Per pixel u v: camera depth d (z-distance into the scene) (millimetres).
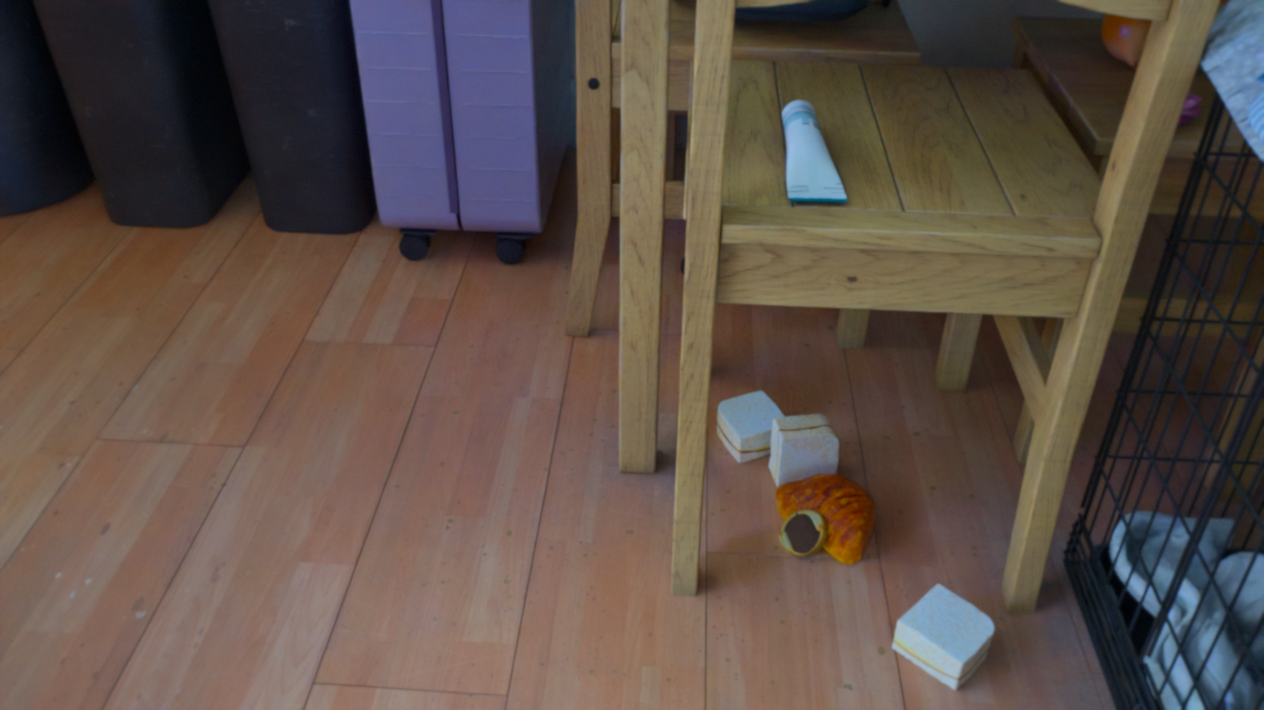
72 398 1509
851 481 1313
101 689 1112
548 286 1761
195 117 1834
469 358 1595
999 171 1086
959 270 1012
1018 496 1363
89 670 1131
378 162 1693
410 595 1220
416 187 1713
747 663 1147
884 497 1359
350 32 1728
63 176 1968
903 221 998
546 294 1741
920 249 991
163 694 1108
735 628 1186
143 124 1789
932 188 1054
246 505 1337
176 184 1855
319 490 1360
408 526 1310
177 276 1777
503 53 1581
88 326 1655
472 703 1103
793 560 1269
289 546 1281
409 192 1719
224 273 1785
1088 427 1477
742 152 1117
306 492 1357
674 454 1423
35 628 1176
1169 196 1196
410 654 1153
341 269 1807
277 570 1249
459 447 1431
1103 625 1133
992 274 1012
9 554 1265
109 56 1721
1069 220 1003
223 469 1391
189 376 1553
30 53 1838
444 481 1376
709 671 1138
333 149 1796
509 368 1576
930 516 1332
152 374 1556
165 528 1303
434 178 1703
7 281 1760
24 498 1343
